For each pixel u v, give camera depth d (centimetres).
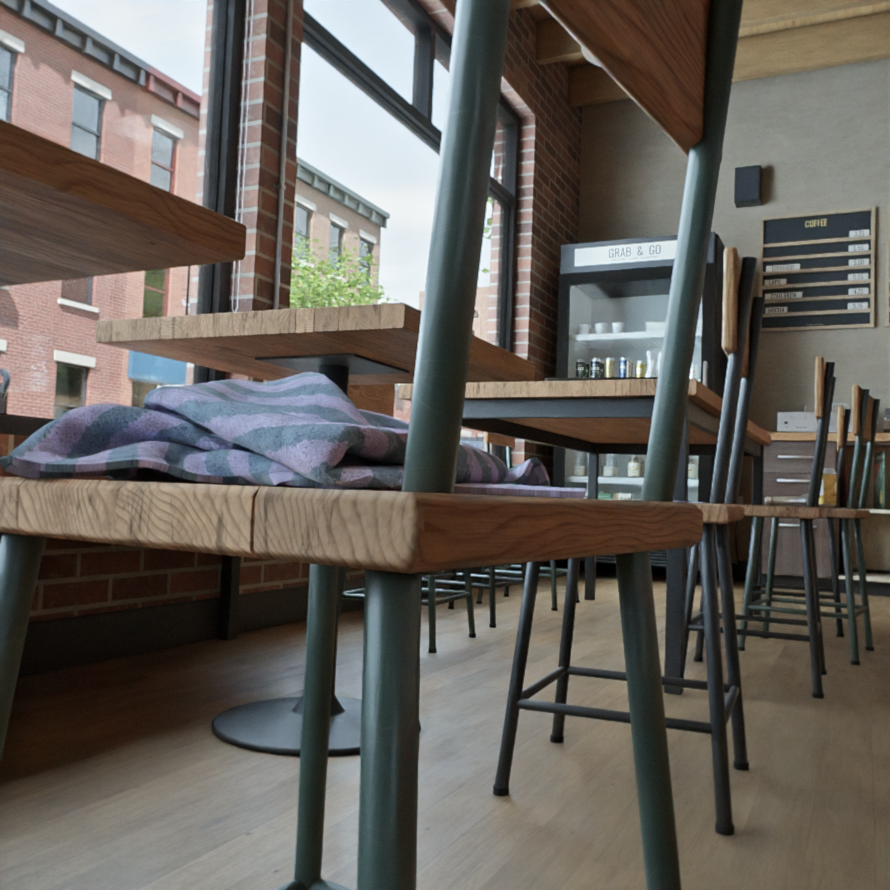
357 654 246.5
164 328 152.5
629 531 46.0
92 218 83.6
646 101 49.0
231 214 283.3
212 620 261.8
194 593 256.4
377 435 42.8
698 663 252.7
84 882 100.6
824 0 446.4
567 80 566.9
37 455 44.6
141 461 42.8
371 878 31.9
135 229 86.6
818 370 217.5
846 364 516.5
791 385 528.6
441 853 112.5
